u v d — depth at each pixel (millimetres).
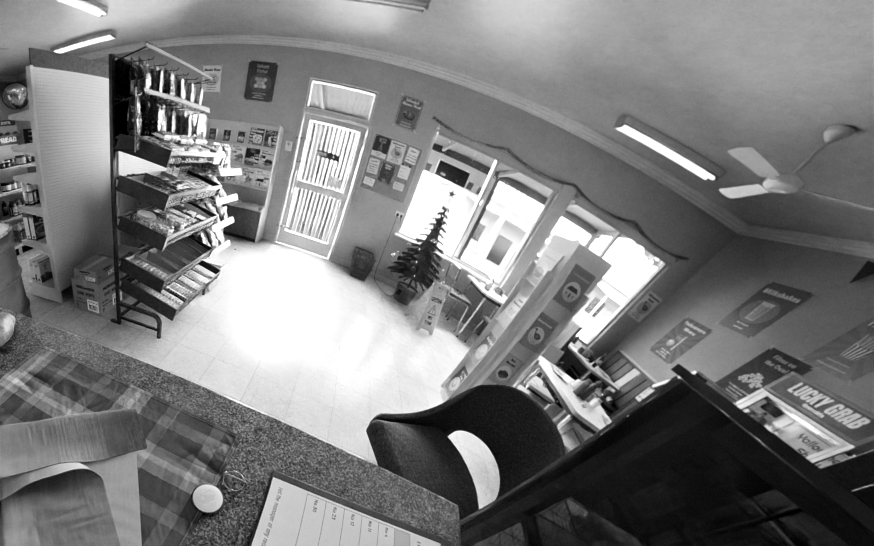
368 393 1894
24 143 1507
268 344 2192
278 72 2301
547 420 567
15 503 319
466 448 1569
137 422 410
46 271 2449
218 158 1667
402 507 338
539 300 627
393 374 2073
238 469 382
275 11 1391
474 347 1052
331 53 1825
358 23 1197
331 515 332
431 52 1146
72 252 2330
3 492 324
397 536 306
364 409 1784
